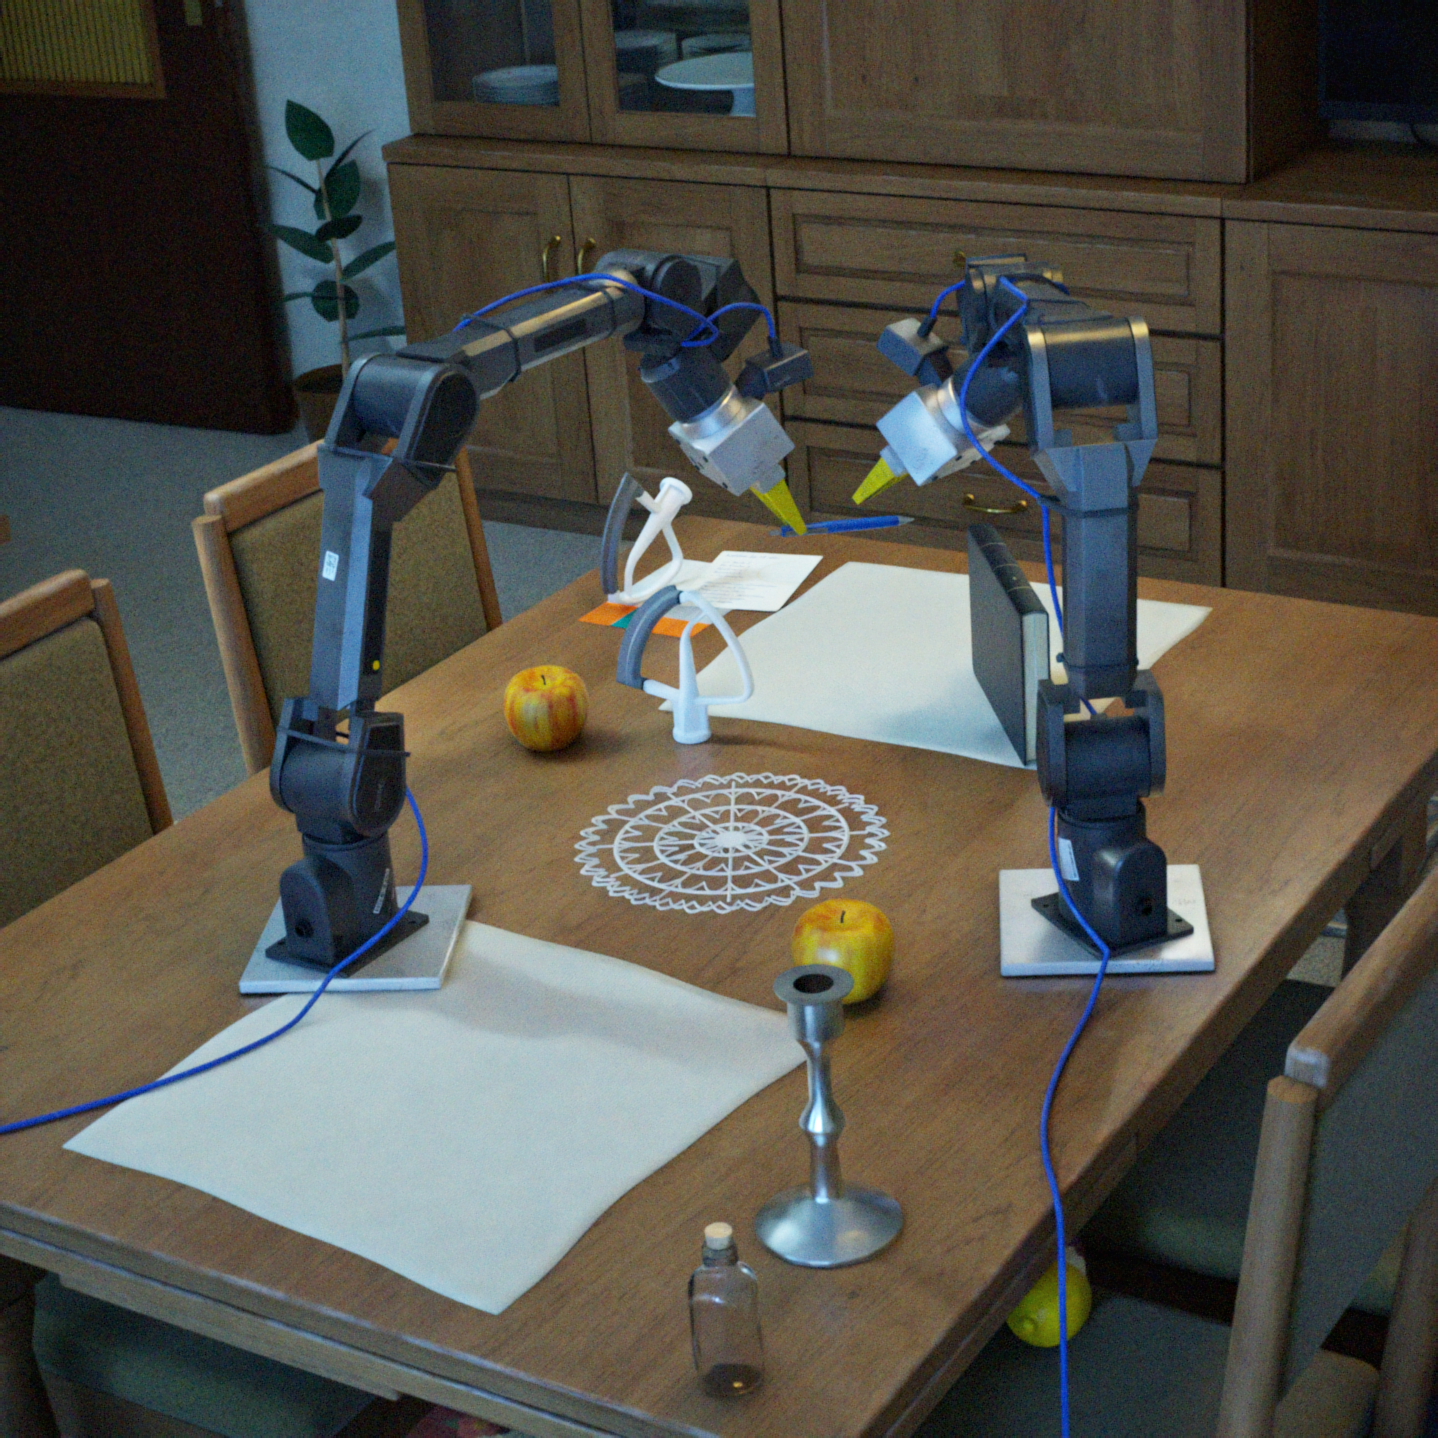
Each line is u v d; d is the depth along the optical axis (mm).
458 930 2123
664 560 2845
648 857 2229
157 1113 1919
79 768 2369
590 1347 1642
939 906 2118
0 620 2299
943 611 2663
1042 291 2093
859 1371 1603
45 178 5935
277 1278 1729
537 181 4910
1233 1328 1599
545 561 5103
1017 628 2291
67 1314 2204
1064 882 2042
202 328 5880
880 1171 1792
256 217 5728
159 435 5988
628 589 2723
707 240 4779
